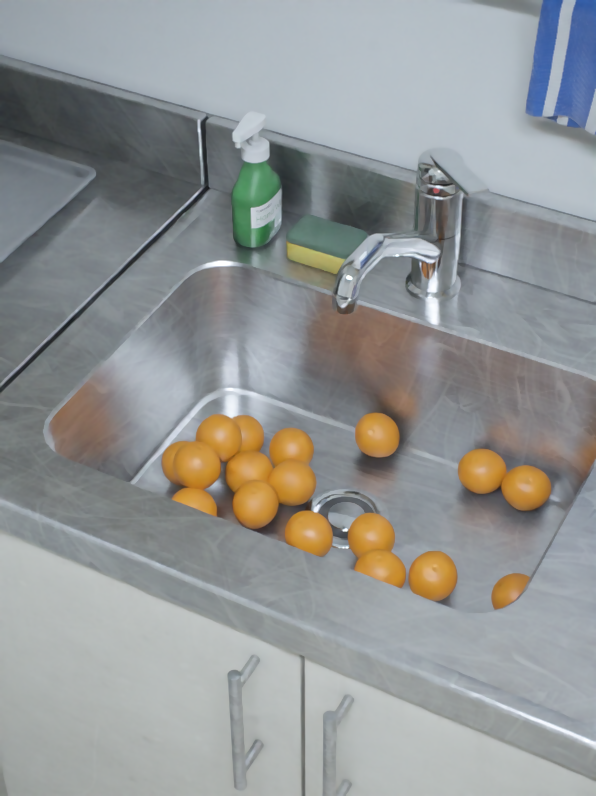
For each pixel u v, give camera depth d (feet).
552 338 5.087
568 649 4.095
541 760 4.063
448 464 5.442
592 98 4.577
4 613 4.996
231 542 4.399
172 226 5.584
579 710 3.944
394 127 5.246
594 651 4.089
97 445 5.125
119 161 5.921
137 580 4.420
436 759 4.299
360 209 5.468
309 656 4.230
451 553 5.121
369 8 5.001
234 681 4.298
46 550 4.632
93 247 5.494
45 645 4.993
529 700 3.969
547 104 4.676
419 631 4.145
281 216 5.534
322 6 5.086
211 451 5.151
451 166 4.842
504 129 5.032
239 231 5.443
